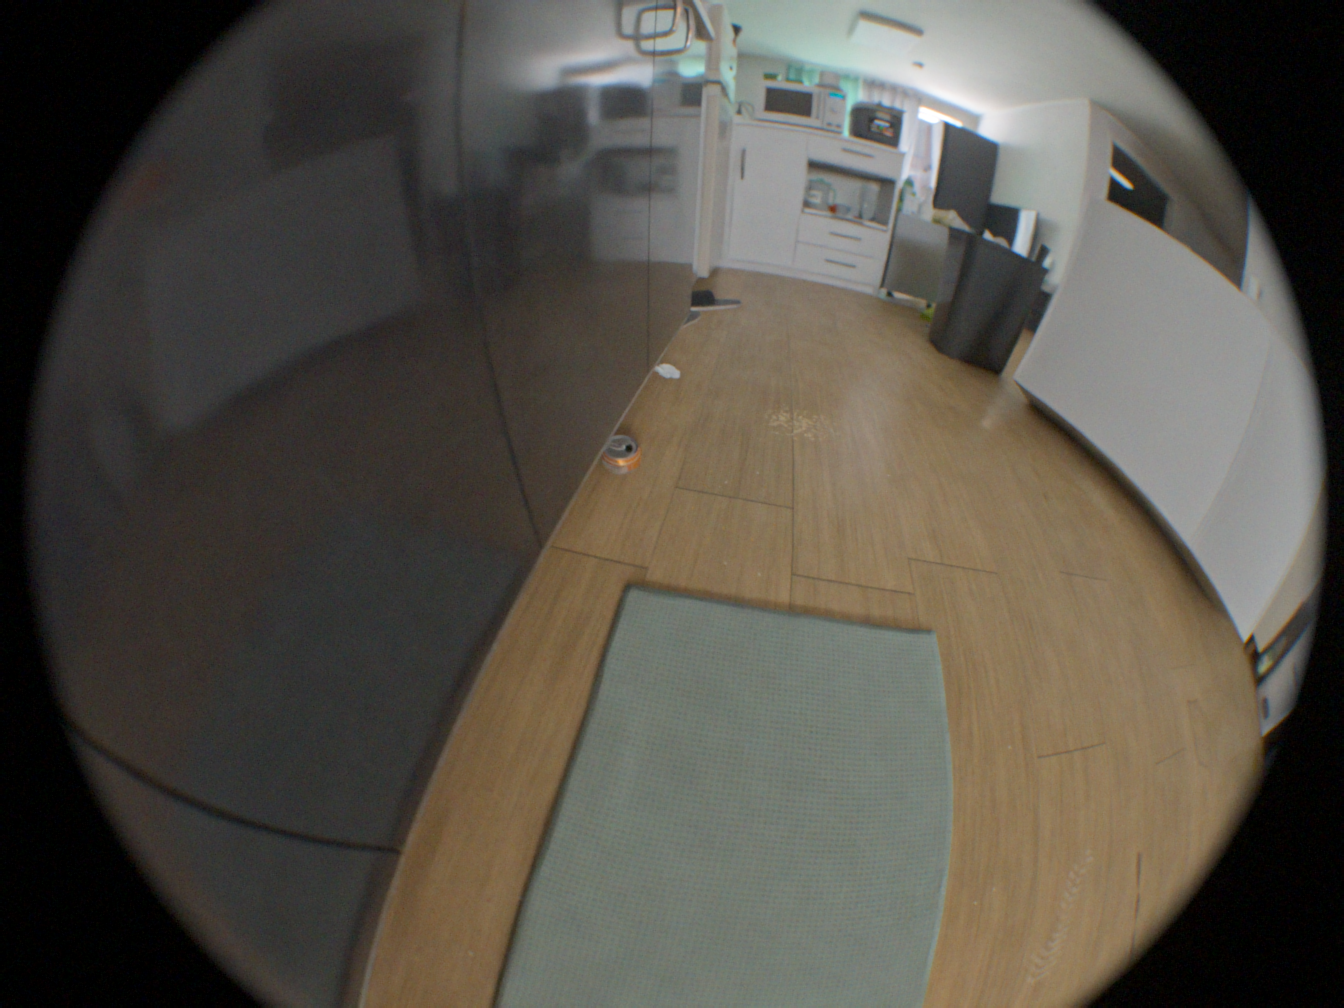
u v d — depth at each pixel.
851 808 0.299
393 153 0.108
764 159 1.466
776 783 0.326
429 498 0.218
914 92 2.191
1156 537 0.575
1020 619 0.452
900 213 1.465
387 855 0.156
